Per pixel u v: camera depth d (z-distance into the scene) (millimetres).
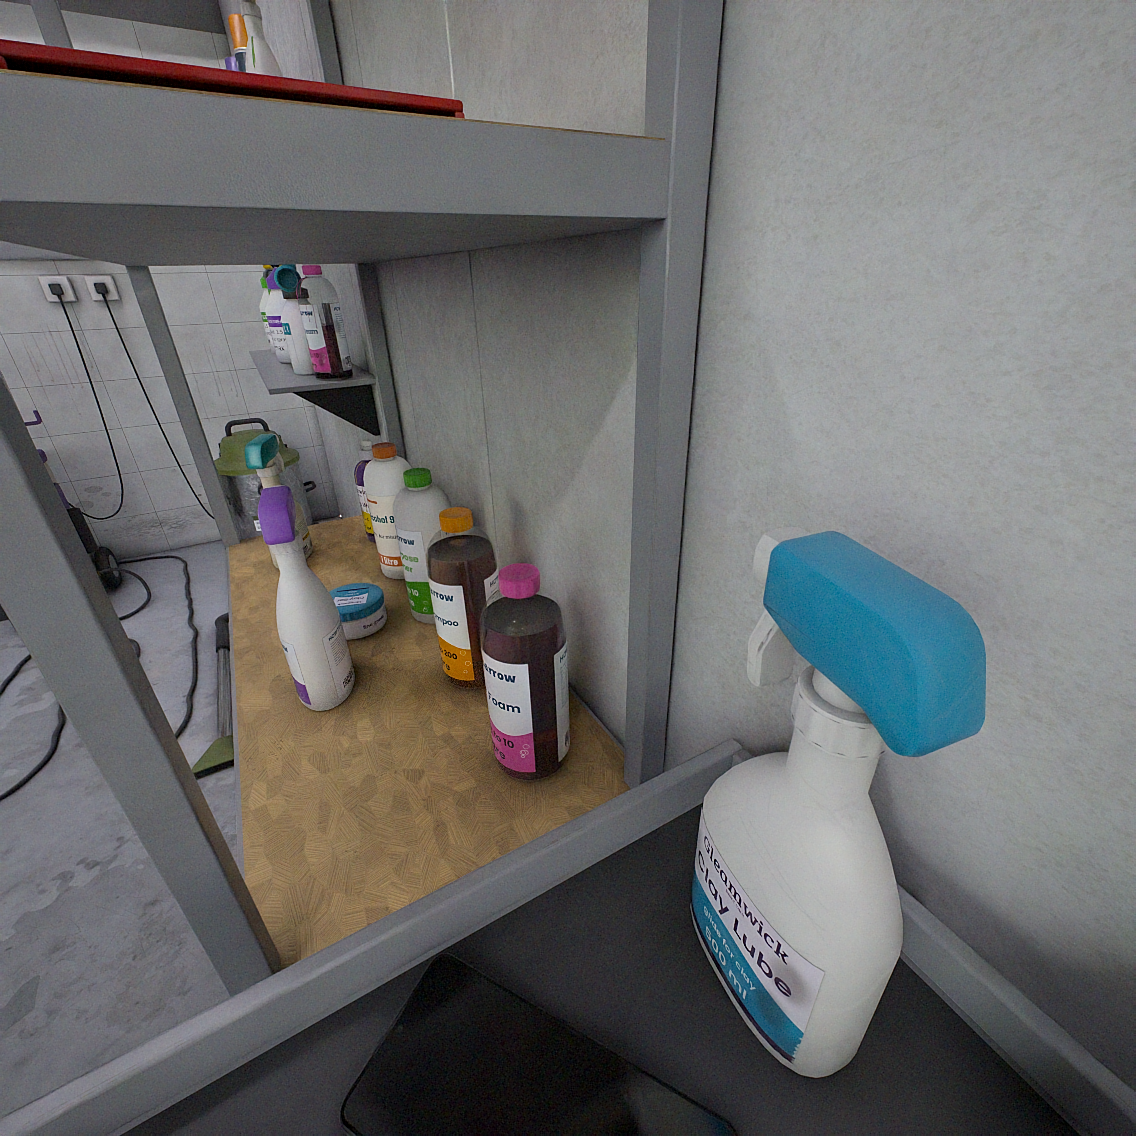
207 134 226
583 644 682
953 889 321
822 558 189
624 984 289
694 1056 262
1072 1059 236
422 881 504
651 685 510
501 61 517
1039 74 206
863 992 217
